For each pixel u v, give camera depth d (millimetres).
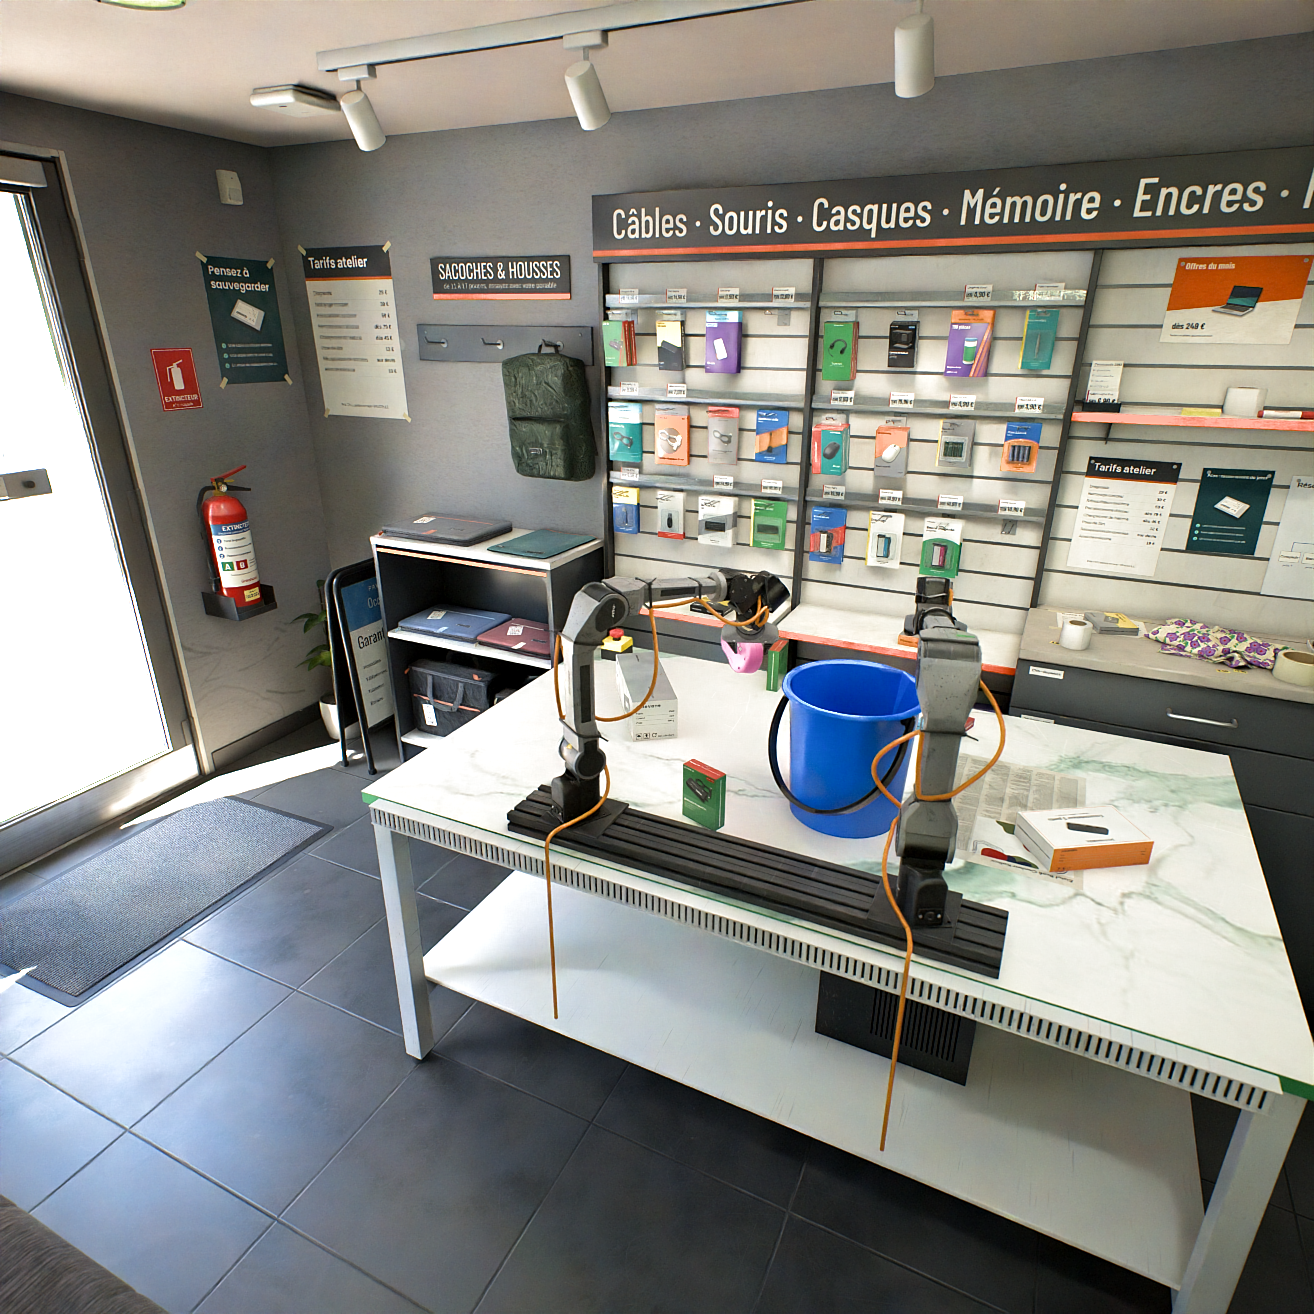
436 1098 1920
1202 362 2040
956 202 2092
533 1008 1859
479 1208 1687
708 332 2473
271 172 3076
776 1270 1581
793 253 2296
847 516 2543
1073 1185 1492
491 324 2890
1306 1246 1636
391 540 2959
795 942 1336
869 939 1323
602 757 1509
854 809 1508
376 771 3265
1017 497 2319
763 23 1722
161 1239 1635
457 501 3214
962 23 1726
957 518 2406
